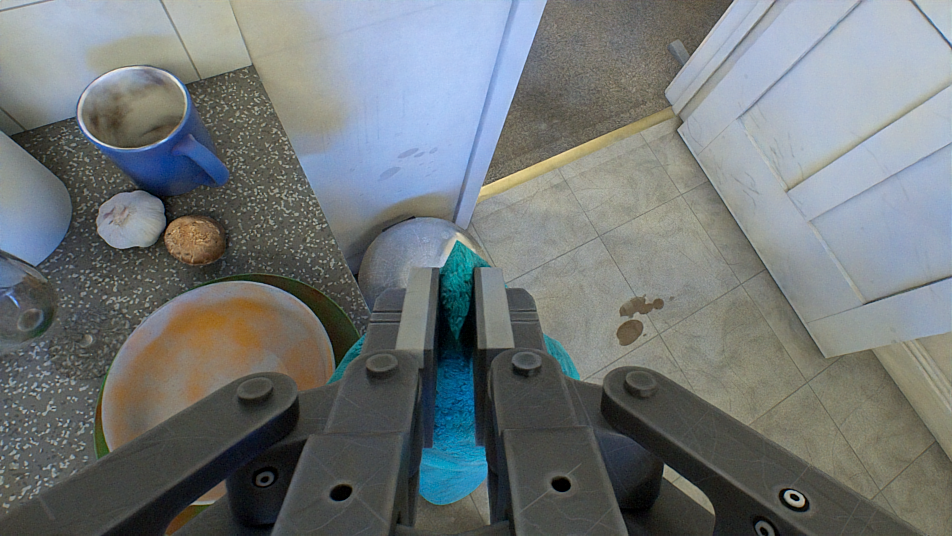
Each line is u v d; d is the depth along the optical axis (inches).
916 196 47.90
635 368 3.92
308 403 3.71
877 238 52.54
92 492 2.74
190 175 19.96
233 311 18.31
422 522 49.13
